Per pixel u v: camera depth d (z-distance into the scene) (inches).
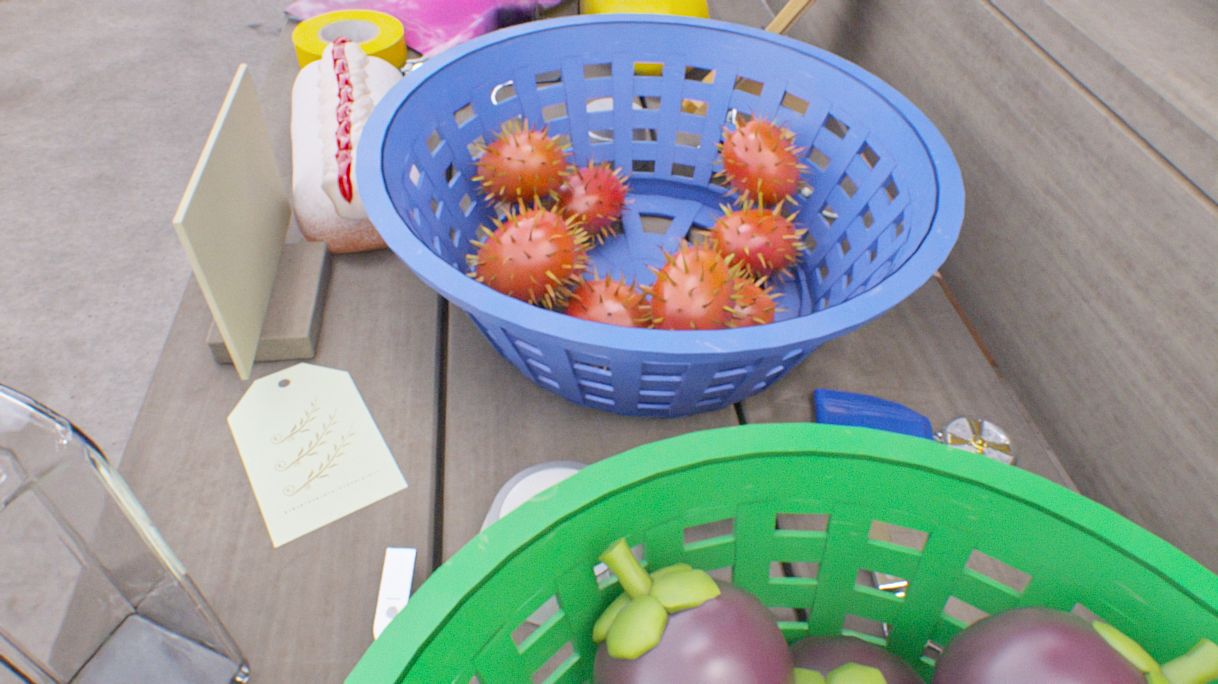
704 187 18.26
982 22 14.97
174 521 12.20
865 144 15.65
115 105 78.57
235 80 13.93
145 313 58.18
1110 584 8.52
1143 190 11.42
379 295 15.99
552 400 14.17
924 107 17.23
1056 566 8.80
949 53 16.14
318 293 15.18
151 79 82.49
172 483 12.68
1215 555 10.60
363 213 15.72
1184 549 11.10
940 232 12.23
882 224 14.42
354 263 16.65
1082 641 7.49
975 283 15.74
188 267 61.95
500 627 8.14
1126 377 11.96
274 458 13.08
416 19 24.19
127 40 88.43
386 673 7.18
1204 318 10.54
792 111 16.87
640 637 7.75
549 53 16.96
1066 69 12.85
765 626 8.02
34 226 64.77
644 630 7.76
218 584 11.50
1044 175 13.51
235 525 12.19
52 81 81.41
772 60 16.85
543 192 15.29
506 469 13.08
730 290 12.68
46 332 56.45
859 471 9.20
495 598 8.01
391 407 13.95
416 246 11.50
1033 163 13.77
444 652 7.58
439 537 37.11
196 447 13.19
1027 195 13.99
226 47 88.17
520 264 12.95
